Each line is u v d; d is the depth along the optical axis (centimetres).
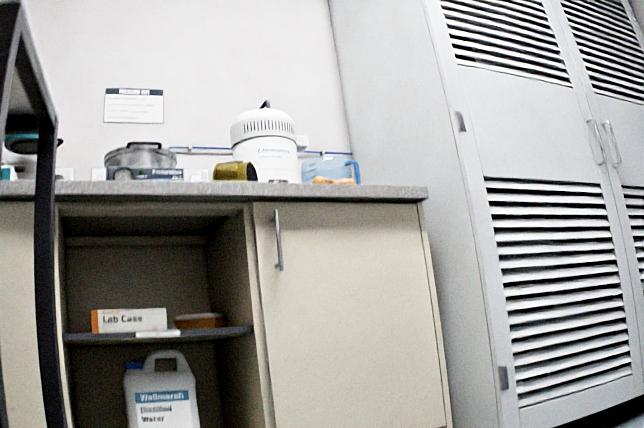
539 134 174.8
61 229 148.0
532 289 156.3
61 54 187.7
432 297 159.1
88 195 127.0
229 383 164.7
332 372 141.6
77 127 183.6
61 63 186.9
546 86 183.9
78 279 169.0
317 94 224.9
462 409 156.5
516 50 240.8
